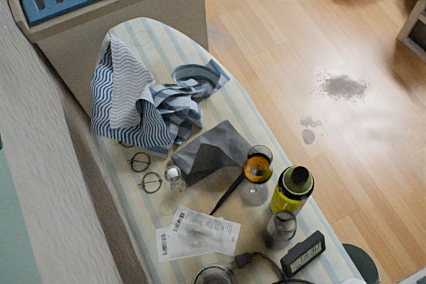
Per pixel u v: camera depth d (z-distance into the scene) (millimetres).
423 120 1870
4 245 365
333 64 2020
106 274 711
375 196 1721
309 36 2100
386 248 1627
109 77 947
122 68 952
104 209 969
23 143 591
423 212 1685
